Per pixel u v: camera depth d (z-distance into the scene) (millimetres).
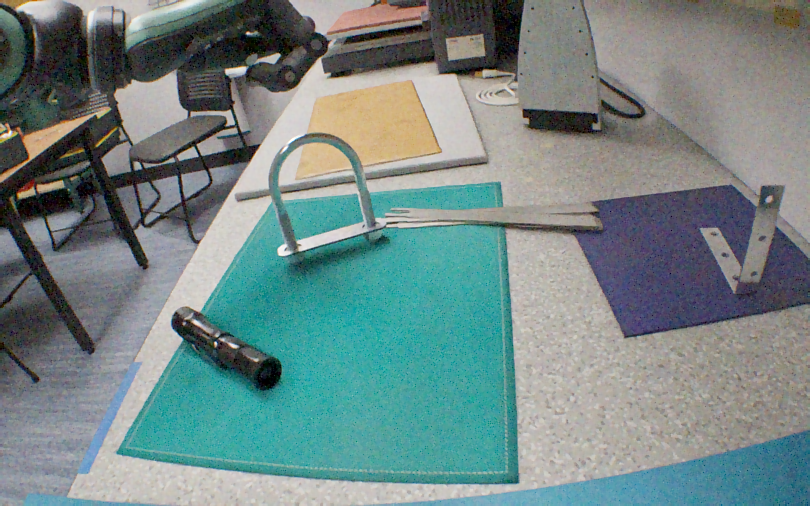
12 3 2427
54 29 273
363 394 350
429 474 287
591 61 596
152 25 313
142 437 341
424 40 1113
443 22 931
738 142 500
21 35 266
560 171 582
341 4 2565
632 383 315
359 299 441
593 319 373
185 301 485
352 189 631
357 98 927
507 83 865
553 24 594
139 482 308
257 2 360
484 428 309
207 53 376
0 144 1370
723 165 542
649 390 307
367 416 333
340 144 453
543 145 651
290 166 701
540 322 381
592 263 425
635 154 591
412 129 737
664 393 302
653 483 211
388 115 811
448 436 308
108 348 1731
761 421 265
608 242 446
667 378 312
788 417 261
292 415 343
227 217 628
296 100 1004
